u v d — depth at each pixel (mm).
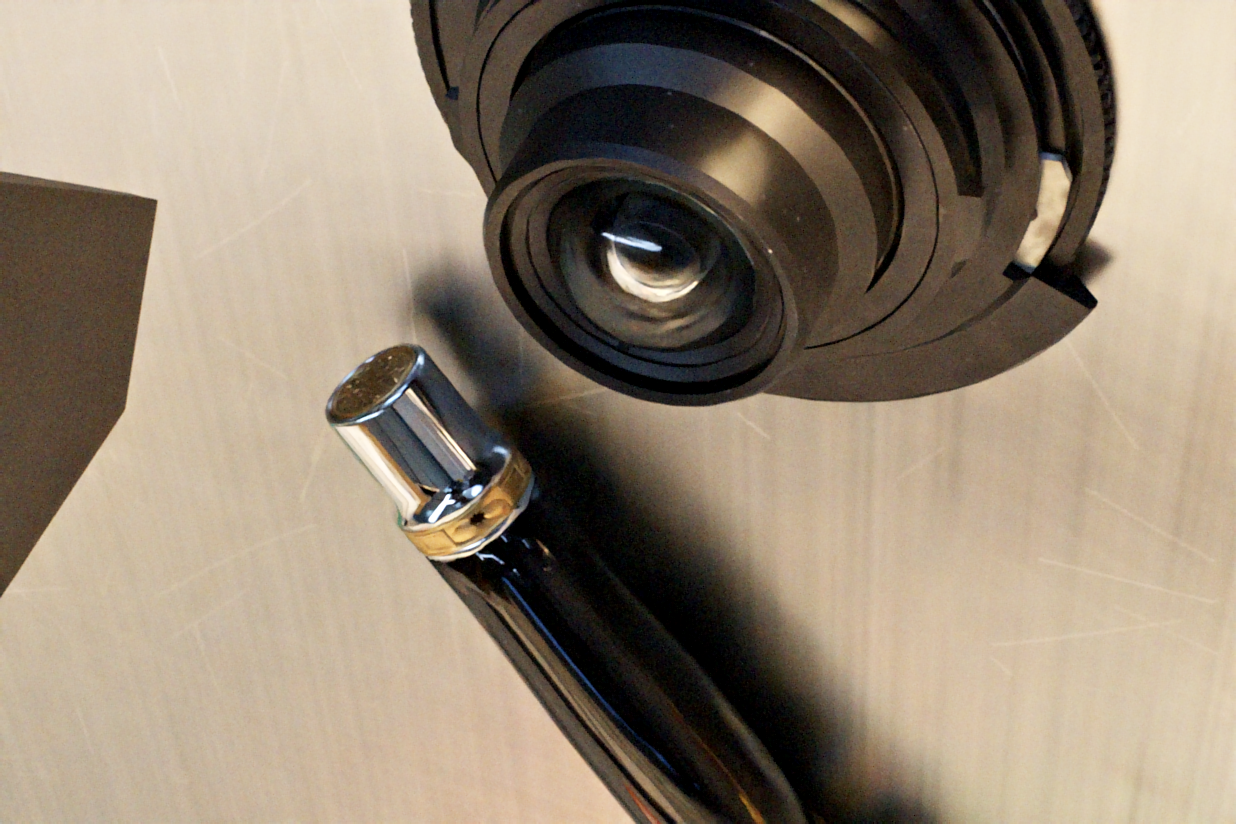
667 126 202
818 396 246
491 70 219
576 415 267
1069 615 261
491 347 264
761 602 277
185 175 263
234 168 259
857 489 259
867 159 208
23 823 375
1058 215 219
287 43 244
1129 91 213
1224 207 218
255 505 298
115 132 262
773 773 287
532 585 267
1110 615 259
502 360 265
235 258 269
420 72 241
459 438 261
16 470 109
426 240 256
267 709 329
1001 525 255
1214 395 233
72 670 339
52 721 351
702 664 289
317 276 266
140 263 119
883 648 275
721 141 202
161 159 262
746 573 275
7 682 348
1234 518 243
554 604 268
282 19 242
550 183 207
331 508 294
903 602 269
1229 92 209
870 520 262
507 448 265
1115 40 210
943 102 207
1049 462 247
